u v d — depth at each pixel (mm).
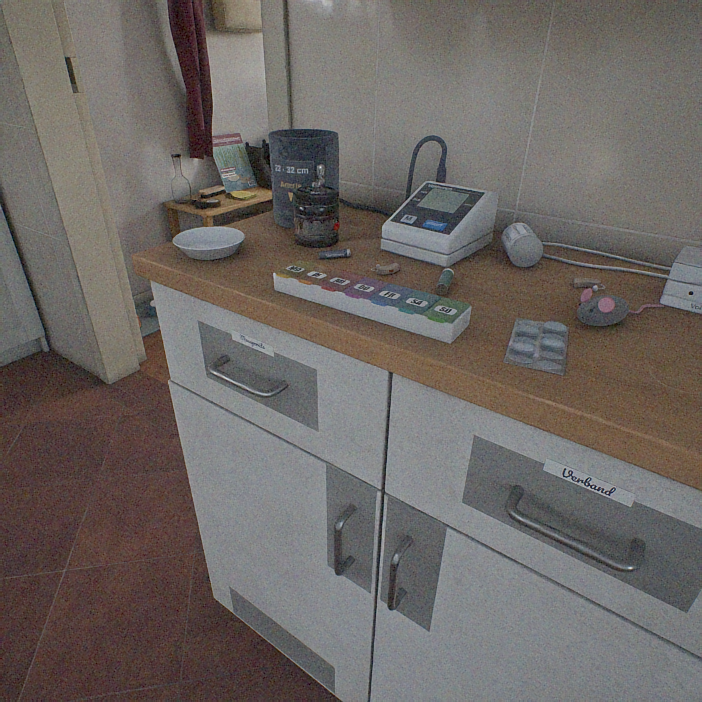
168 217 2414
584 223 690
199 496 879
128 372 1918
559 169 680
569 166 671
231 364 646
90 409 1736
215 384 690
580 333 485
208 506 874
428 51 715
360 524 627
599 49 600
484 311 524
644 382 413
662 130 597
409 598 632
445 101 730
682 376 422
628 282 597
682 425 365
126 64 2051
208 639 1062
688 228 623
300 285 538
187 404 762
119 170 2164
